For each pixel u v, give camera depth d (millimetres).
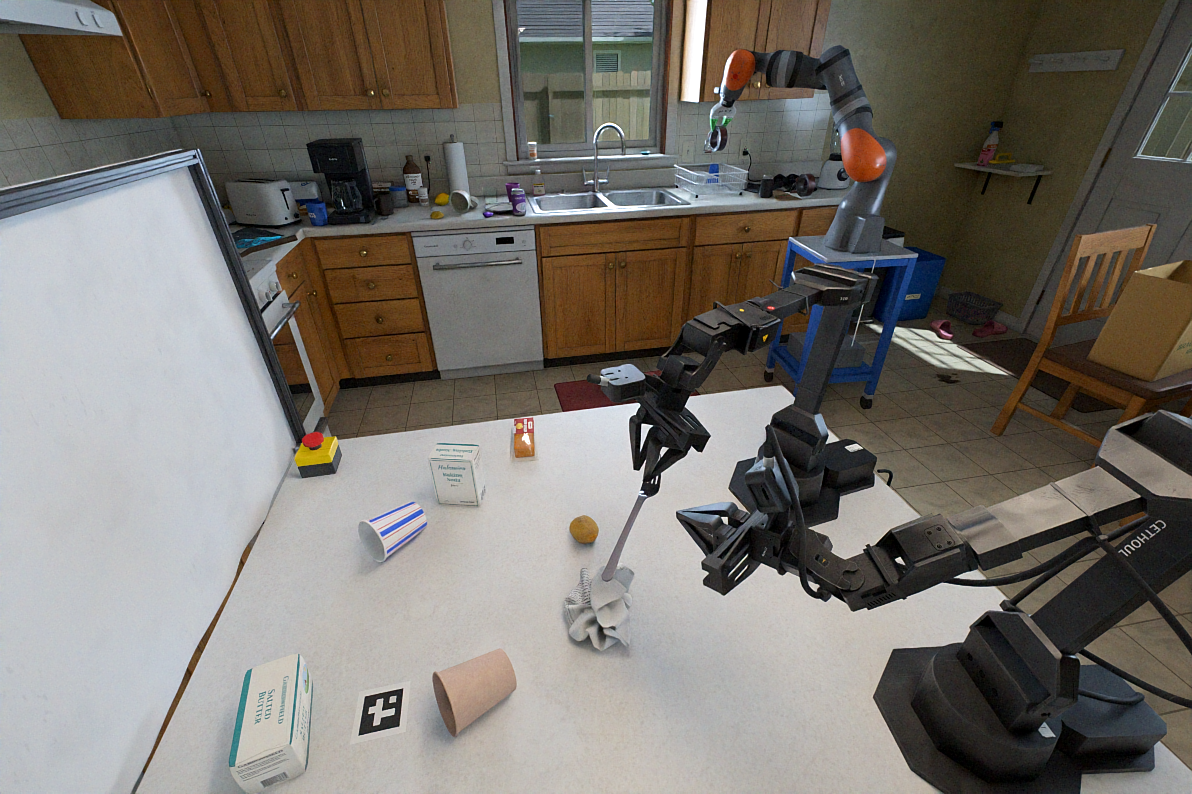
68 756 551
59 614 561
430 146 2887
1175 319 1877
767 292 3075
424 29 2370
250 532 960
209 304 910
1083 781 620
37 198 568
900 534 485
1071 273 2097
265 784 618
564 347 3001
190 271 866
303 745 641
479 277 2688
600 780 623
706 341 648
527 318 2852
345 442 1217
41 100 1861
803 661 744
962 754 617
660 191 3077
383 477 1106
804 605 822
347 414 2734
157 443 741
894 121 3315
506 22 2675
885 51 3097
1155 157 2701
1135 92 2737
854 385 2905
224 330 949
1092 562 1841
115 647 630
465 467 972
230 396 947
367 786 623
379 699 709
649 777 625
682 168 3000
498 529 972
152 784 632
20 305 555
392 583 871
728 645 766
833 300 777
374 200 2556
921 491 2159
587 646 768
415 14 2337
